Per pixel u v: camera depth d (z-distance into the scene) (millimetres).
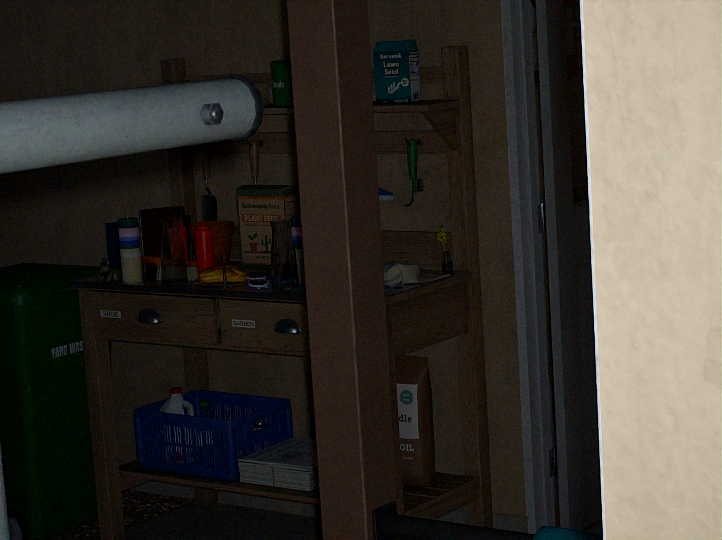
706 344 832
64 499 5883
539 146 7841
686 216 828
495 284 5381
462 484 5370
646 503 864
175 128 1283
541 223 5388
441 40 5359
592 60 844
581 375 5556
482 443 5443
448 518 5620
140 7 6061
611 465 873
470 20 5288
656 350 848
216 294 5300
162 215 5702
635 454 864
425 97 5426
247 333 5259
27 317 5630
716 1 802
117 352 6384
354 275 2698
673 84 821
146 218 5682
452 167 5327
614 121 842
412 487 5370
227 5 5832
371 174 2724
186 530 5882
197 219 6056
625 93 837
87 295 5657
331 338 2729
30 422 5723
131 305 5526
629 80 834
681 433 847
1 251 6667
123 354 6367
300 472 5411
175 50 5997
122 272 5564
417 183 5395
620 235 850
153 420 5733
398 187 5538
